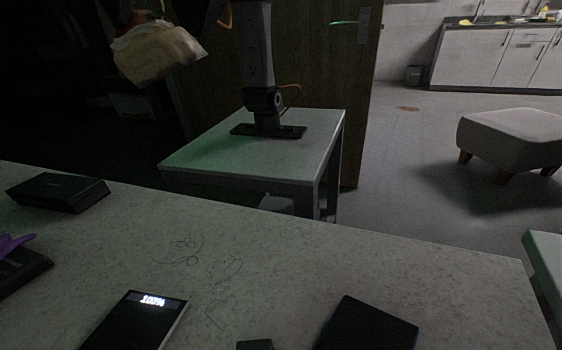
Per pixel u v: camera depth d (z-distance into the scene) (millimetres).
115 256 364
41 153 2242
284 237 383
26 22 3229
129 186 517
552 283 336
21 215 451
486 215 1367
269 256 354
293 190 534
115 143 2366
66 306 302
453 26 2913
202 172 568
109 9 237
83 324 283
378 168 1814
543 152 1346
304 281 319
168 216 434
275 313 286
